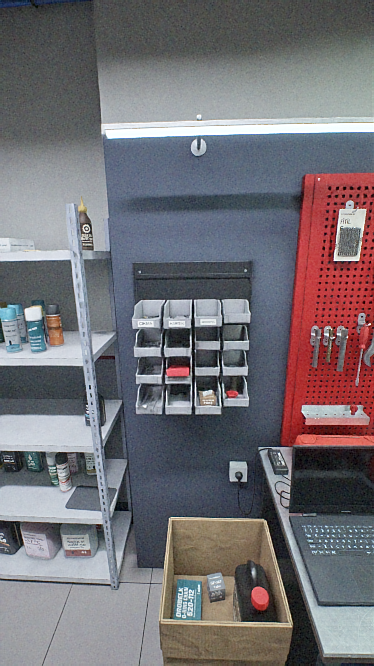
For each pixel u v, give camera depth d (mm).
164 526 1610
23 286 1655
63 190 1506
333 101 1032
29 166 1480
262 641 767
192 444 1454
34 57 1346
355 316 1245
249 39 991
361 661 664
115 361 1705
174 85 1038
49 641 1367
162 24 989
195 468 1494
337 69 1005
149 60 1020
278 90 1030
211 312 1241
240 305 1228
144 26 992
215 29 987
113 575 1562
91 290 1646
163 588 848
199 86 1036
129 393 1389
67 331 1655
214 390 1306
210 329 1262
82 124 1418
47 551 1662
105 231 1505
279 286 1223
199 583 1090
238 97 1041
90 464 1730
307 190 1090
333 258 1150
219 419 1409
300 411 1342
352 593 759
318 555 862
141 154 1105
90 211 1530
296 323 1233
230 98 1043
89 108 1398
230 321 1128
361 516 988
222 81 1029
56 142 1444
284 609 798
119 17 987
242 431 1423
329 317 1216
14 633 1397
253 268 1207
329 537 915
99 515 1477
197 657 797
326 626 708
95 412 1283
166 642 783
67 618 1460
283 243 1175
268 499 1423
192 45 1002
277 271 1206
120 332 1306
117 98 1056
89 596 1560
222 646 779
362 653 655
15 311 1274
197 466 1490
